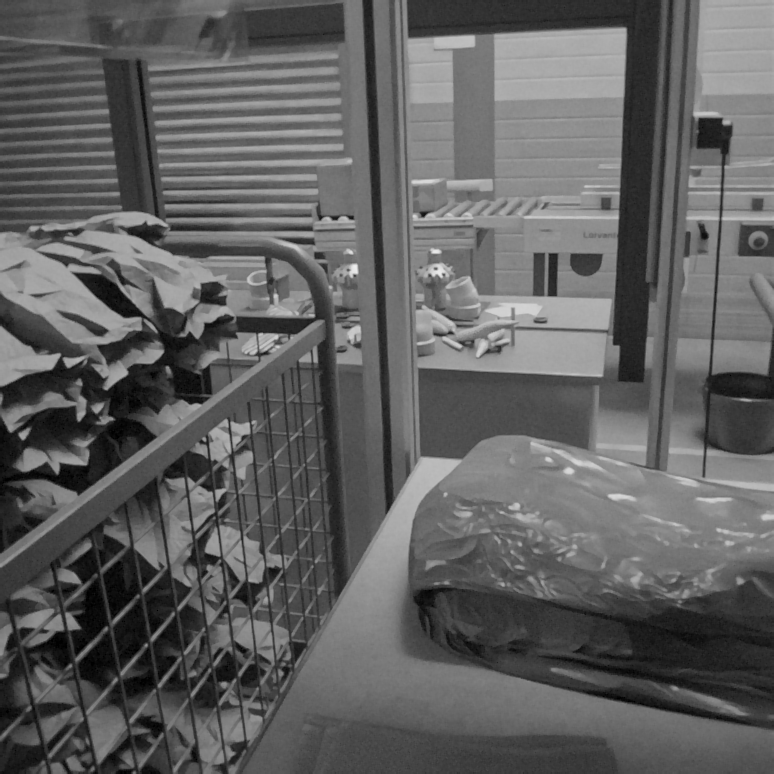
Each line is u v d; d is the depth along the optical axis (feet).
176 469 3.370
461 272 15.416
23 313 2.363
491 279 15.307
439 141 14.743
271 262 6.495
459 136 14.606
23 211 17.159
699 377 12.730
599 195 10.739
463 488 1.754
